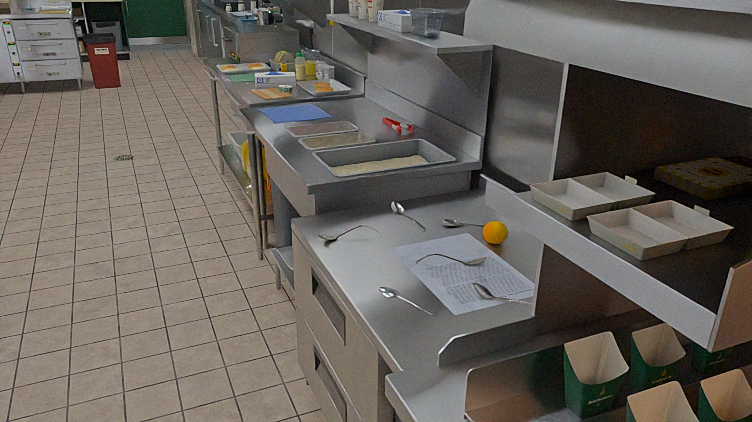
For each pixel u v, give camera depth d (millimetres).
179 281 3324
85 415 2388
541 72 2092
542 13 835
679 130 1284
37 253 3617
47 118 6354
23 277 3360
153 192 4506
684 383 1192
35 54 7171
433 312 1613
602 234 985
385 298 1682
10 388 2533
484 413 1109
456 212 2226
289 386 2541
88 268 3454
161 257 3577
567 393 1113
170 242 3756
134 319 2989
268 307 3090
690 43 629
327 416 2110
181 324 2951
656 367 1123
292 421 2357
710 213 1088
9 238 3797
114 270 3435
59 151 5366
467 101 2498
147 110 6698
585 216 1059
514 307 1645
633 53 692
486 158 2491
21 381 2572
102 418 2372
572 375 1074
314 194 2236
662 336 1182
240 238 3812
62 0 7732
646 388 1148
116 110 6684
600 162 1230
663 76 660
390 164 2605
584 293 1363
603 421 1035
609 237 971
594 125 1186
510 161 2339
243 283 3308
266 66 4164
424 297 1688
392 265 1855
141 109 6735
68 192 4496
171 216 4113
